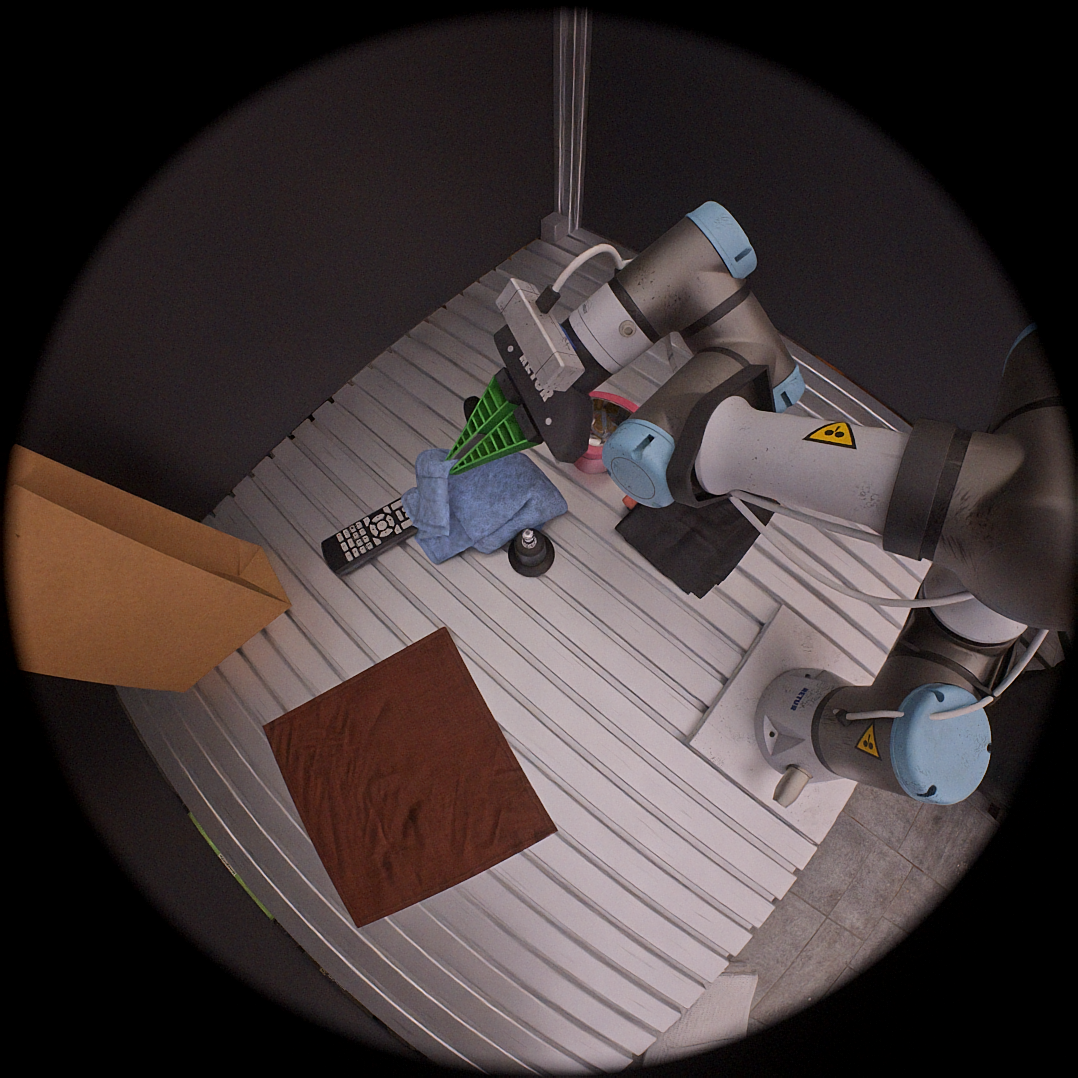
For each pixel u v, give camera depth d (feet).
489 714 1.442
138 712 1.434
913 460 0.464
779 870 1.229
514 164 1.753
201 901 1.025
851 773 0.945
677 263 0.831
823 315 1.764
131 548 0.900
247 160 0.947
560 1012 1.097
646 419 0.825
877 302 1.520
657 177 1.758
